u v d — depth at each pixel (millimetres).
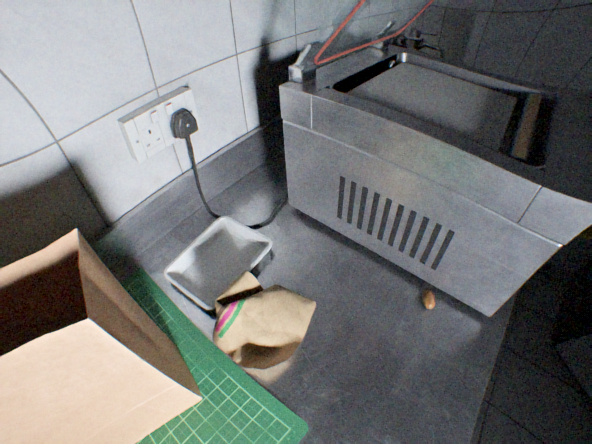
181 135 518
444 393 388
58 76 356
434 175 383
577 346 1069
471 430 350
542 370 1135
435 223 428
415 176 407
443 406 375
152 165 566
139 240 591
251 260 587
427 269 494
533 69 1098
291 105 485
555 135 358
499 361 1175
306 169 558
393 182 440
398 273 552
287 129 527
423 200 420
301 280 555
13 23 312
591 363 1027
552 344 1208
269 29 626
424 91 503
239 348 460
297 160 560
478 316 471
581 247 1365
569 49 1011
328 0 718
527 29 1044
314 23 726
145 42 431
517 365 1154
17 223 392
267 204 699
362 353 450
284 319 476
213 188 705
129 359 243
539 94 483
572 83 1052
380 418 374
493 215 349
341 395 404
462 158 339
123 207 550
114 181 510
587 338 1036
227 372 434
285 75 746
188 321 498
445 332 459
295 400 403
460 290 465
